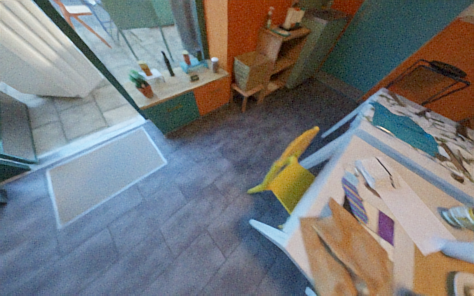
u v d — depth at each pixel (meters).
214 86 1.331
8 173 0.983
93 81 1.661
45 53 1.224
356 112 1.213
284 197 0.746
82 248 0.844
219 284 0.826
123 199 1.022
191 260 0.873
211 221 1.010
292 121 1.756
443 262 0.400
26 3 1.105
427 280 0.371
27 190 0.981
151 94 1.013
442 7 1.246
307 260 0.364
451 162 0.645
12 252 0.798
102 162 1.157
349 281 0.339
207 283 0.823
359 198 0.476
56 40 1.302
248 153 1.393
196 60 1.296
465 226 0.433
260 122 1.673
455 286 0.355
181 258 0.873
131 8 1.518
